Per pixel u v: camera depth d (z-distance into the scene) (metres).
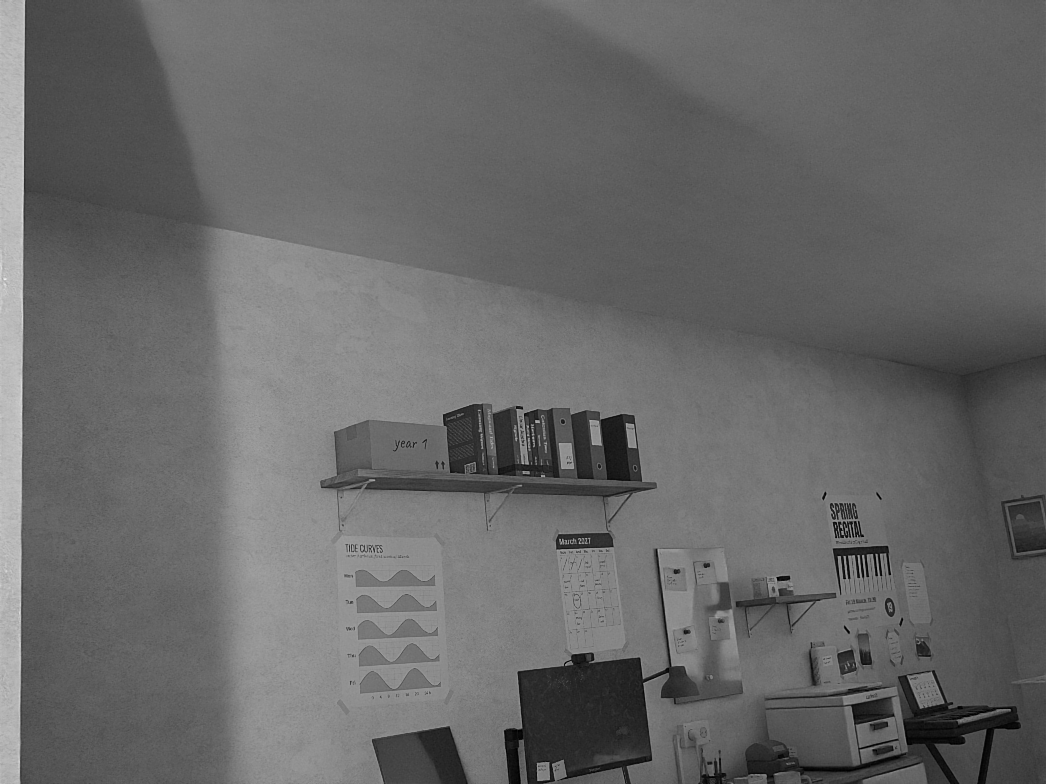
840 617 5.101
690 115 2.922
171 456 3.080
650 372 4.583
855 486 5.451
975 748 5.644
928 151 3.300
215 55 2.424
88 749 2.753
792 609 4.866
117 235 3.124
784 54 2.657
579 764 3.400
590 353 4.359
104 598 2.866
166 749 2.883
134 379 3.059
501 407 3.969
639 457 4.412
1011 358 6.207
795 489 5.096
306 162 2.975
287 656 3.177
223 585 3.095
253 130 2.773
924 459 5.987
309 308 3.508
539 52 2.541
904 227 3.930
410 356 3.740
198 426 3.156
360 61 2.505
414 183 3.172
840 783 4.012
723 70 2.704
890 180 3.492
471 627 3.648
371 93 2.650
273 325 3.403
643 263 4.038
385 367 3.658
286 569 3.239
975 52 2.737
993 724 4.998
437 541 3.635
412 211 3.368
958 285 4.701
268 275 3.433
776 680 4.673
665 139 3.049
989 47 2.720
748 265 4.175
